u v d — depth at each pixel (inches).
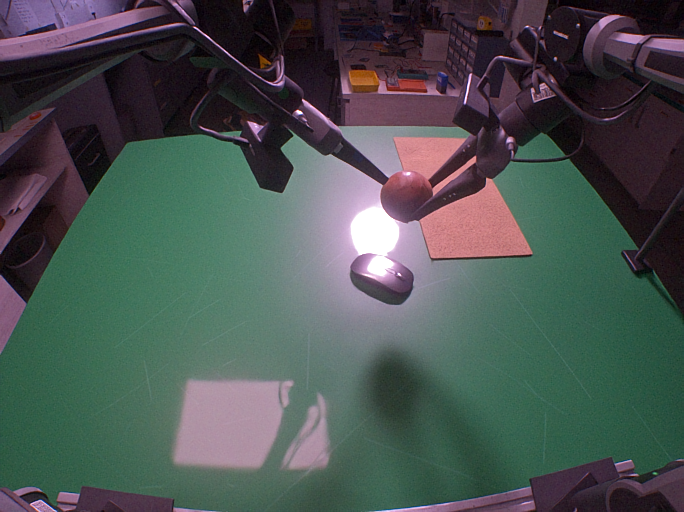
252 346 21.17
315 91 134.81
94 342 20.86
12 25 67.64
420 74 61.73
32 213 67.47
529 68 14.05
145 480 15.38
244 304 23.28
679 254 75.13
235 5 9.83
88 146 75.63
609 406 17.72
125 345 20.87
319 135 13.46
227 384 19.45
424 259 26.02
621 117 11.28
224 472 16.08
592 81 12.09
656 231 22.91
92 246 27.00
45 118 51.55
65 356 19.97
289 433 17.65
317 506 15.12
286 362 20.49
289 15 12.63
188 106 129.09
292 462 16.61
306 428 17.85
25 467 15.01
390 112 59.97
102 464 15.65
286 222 28.74
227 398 18.88
